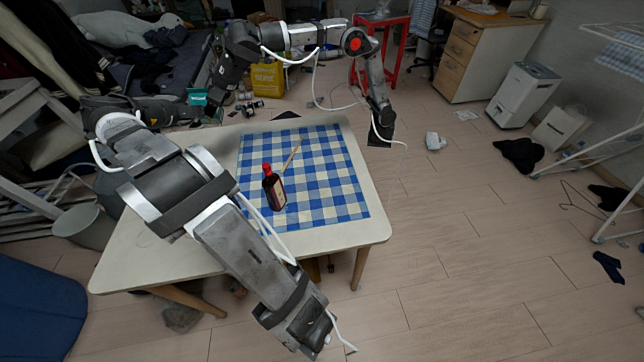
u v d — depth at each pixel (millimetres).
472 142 1922
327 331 401
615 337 1020
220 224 237
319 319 383
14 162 1653
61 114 1329
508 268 1230
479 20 1807
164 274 541
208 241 230
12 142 1658
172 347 1019
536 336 1028
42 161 1417
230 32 464
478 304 1118
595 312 1086
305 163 781
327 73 2817
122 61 2464
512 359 976
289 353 1001
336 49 3335
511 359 976
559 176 1660
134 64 2315
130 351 1011
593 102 1634
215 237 234
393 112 725
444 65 2275
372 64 597
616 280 1175
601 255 1263
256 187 713
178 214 225
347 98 2418
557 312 1089
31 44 1054
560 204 1498
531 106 1822
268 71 2194
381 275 1216
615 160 1563
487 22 1774
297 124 932
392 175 1687
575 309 1096
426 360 979
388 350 1003
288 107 2317
